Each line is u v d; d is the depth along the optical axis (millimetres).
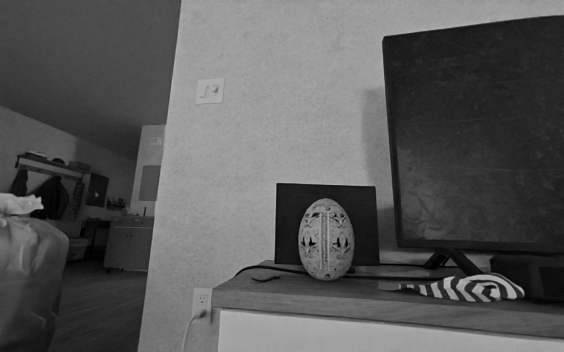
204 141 902
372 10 897
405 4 879
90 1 1870
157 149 3880
